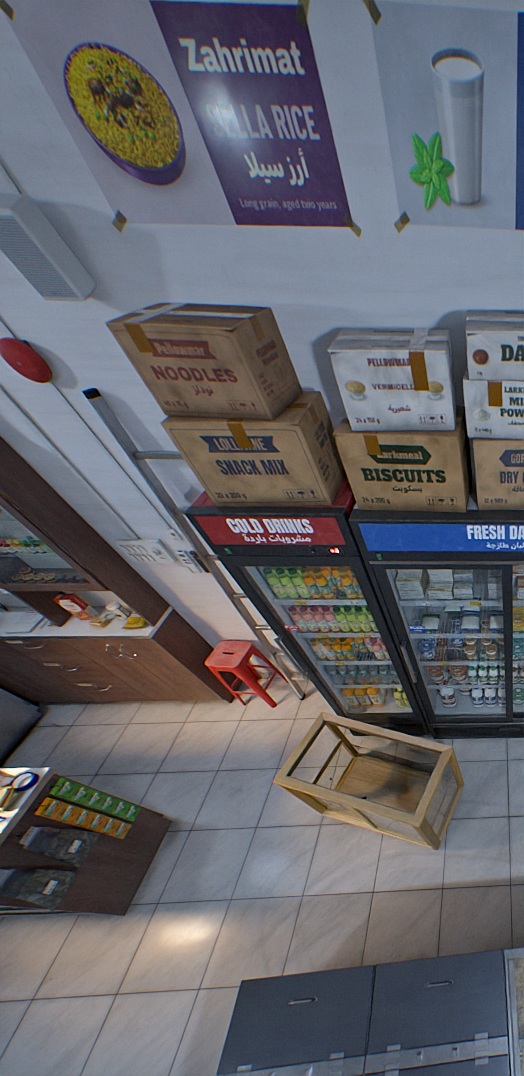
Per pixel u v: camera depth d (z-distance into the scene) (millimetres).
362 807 2074
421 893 2452
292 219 1294
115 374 1624
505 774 2942
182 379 1200
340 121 1145
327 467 1497
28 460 1892
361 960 2240
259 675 3383
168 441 1840
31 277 1296
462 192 1258
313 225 1306
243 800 2776
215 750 3003
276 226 1306
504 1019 1505
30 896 1825
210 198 1253
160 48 1044
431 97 1116
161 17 1010
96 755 2954
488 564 1678
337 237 1330
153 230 1306
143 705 3229
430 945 2291
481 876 2518
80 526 2126
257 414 1275
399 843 2628
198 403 1254
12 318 1474
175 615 2724
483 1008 1523
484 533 1540
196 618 2805
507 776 2933
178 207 1266
